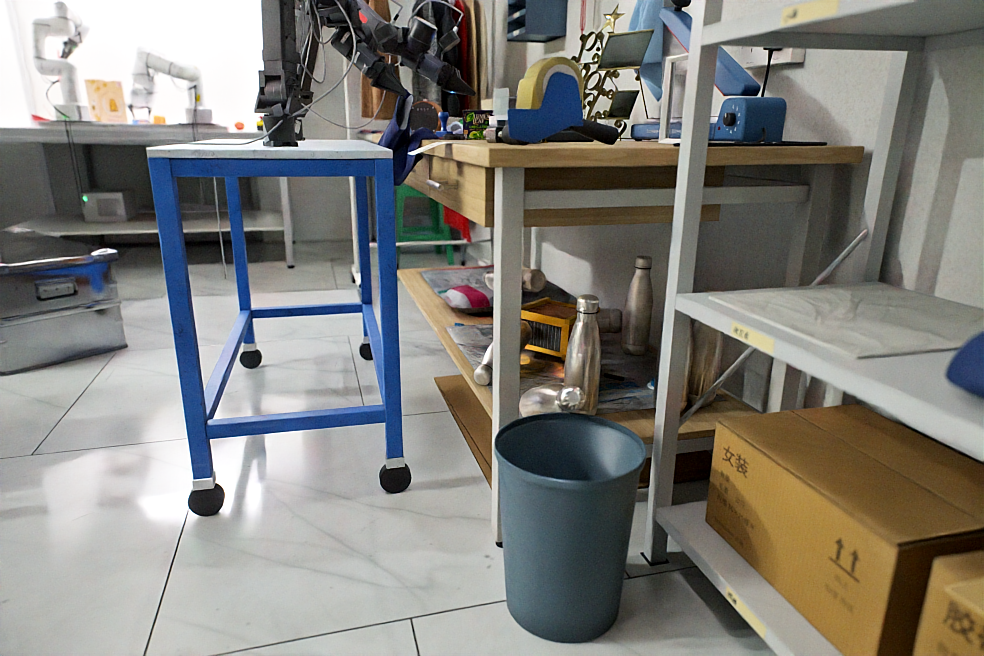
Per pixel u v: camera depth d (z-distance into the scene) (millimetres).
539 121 1148
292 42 1335
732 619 1105
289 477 1534
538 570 1012
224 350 1761
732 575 1026
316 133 4524
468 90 1690
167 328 2647
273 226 3768
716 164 1128
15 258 2189
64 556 1255
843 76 1260
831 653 879
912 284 1146
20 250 2325
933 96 1088
